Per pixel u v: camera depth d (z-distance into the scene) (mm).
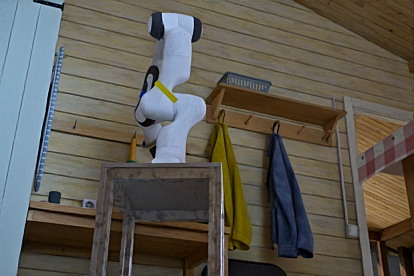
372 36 3885
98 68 2993
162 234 2213
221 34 3431
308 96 3479
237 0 3611
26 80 2212
